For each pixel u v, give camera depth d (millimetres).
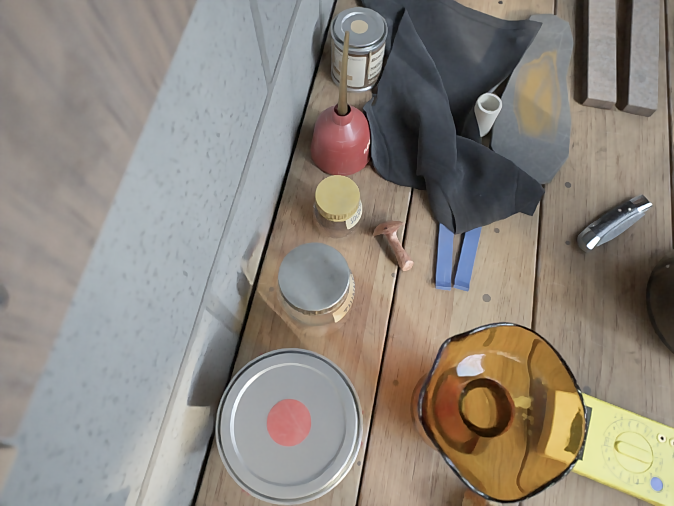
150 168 233
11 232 127
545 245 517
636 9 614
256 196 447
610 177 546
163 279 275
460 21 619
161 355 295
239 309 470
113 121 164
